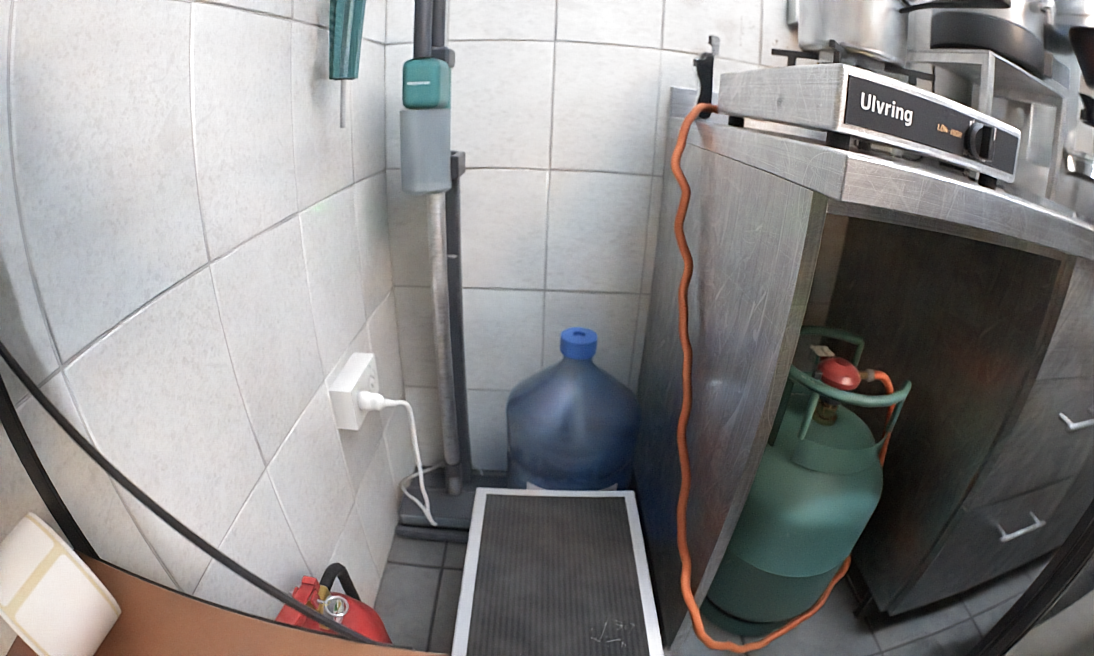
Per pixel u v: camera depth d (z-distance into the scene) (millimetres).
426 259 1007
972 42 485
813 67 408
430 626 820
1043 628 437
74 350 224
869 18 441
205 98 347
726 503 549
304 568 573
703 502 632
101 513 235
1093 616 395
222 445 415
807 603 714
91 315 241
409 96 653
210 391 399
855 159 322
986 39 462
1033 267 453
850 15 451
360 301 832
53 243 199
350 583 535
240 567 182
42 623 103
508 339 1089
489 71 847
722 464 576
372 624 483
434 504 1044
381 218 921
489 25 807
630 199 957
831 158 344
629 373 1129
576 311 1061
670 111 864
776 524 648
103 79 215
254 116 438
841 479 619
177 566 314
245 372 466
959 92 815
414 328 1075
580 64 843
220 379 418
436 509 1031
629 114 884
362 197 807
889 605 698
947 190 328
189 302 365
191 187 352
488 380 1134
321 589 444
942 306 664
